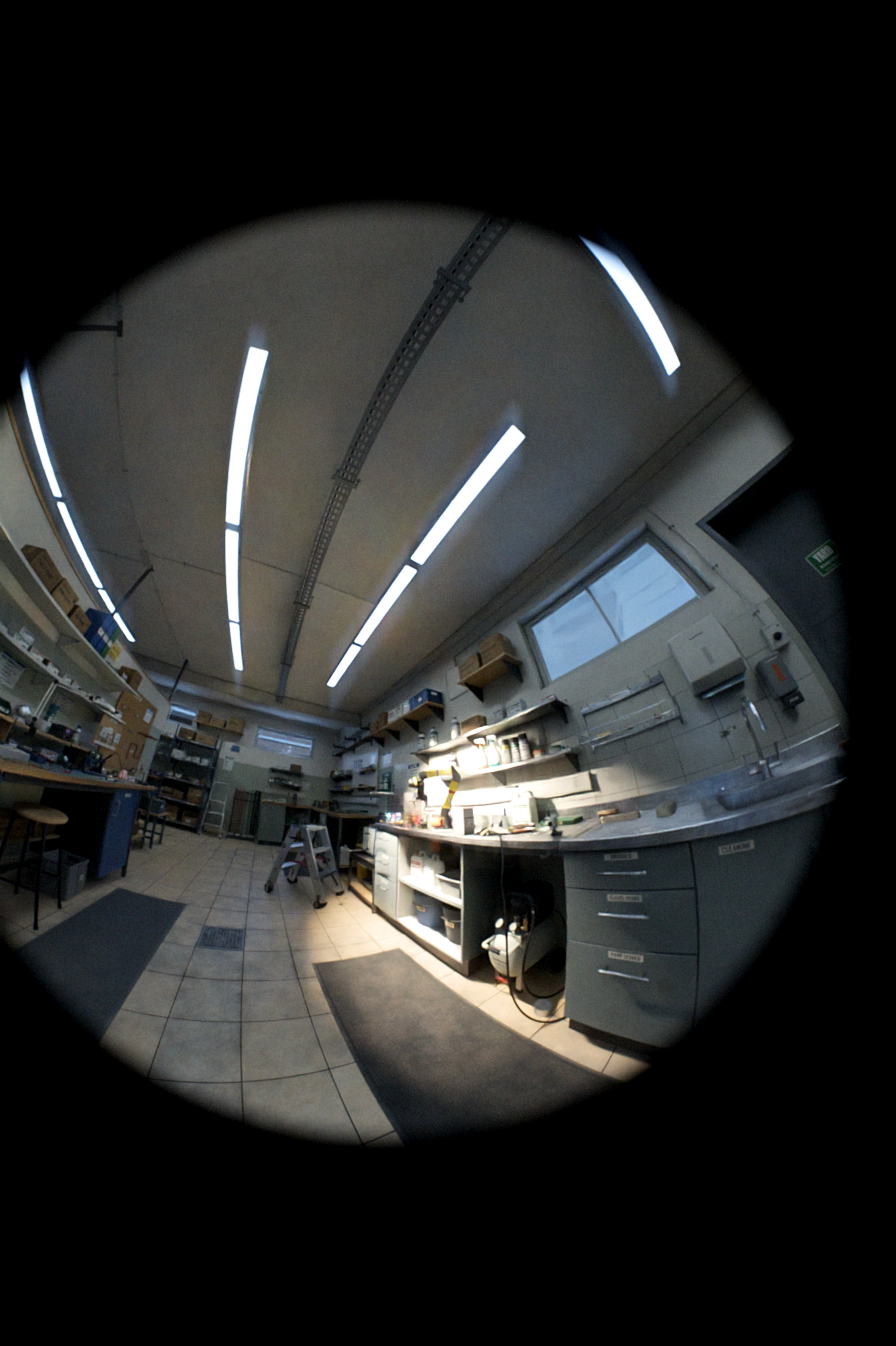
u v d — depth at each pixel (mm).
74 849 660
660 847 372
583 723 1191
